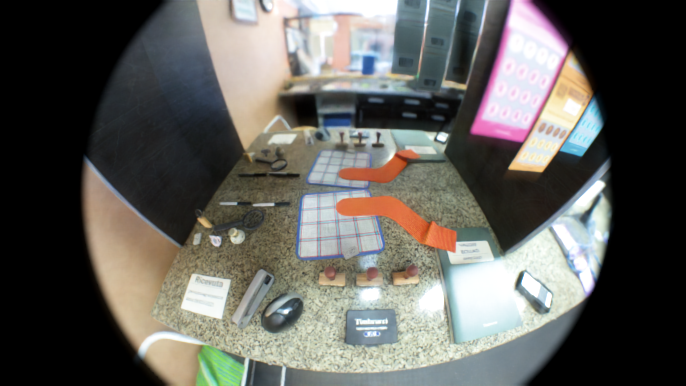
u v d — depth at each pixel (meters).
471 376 0.572
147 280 0.387
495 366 0.573
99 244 0.233
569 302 0.233
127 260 0.323
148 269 0.403
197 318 0.277
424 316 0.307
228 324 0.283
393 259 0.413
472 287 0.327
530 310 0.260
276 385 0.492
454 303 0.306
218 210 0.528
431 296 0.338
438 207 0.532
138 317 0.302
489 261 0.369
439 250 0.406
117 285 0.264
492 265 0.359
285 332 0.288
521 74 0.108
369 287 0.364
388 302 0.337
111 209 0.287
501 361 0.584
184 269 0.362
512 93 0.125
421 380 0.616
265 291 0.345
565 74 0.090
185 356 0.435
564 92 0.104
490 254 0.383
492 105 0.139
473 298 0.307
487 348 0.230
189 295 0.313
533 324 0.233
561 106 0.117
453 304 0.305
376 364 0.244
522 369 0.497
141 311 0.323
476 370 0.590
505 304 0.280
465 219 0.492
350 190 0.591
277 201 0.560
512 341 0.652
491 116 0.149
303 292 0.355
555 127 0.139
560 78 0.095
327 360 0.251
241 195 0.581
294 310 0.294
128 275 0.314
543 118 0.135
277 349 0.260
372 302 0.339
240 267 0.389
